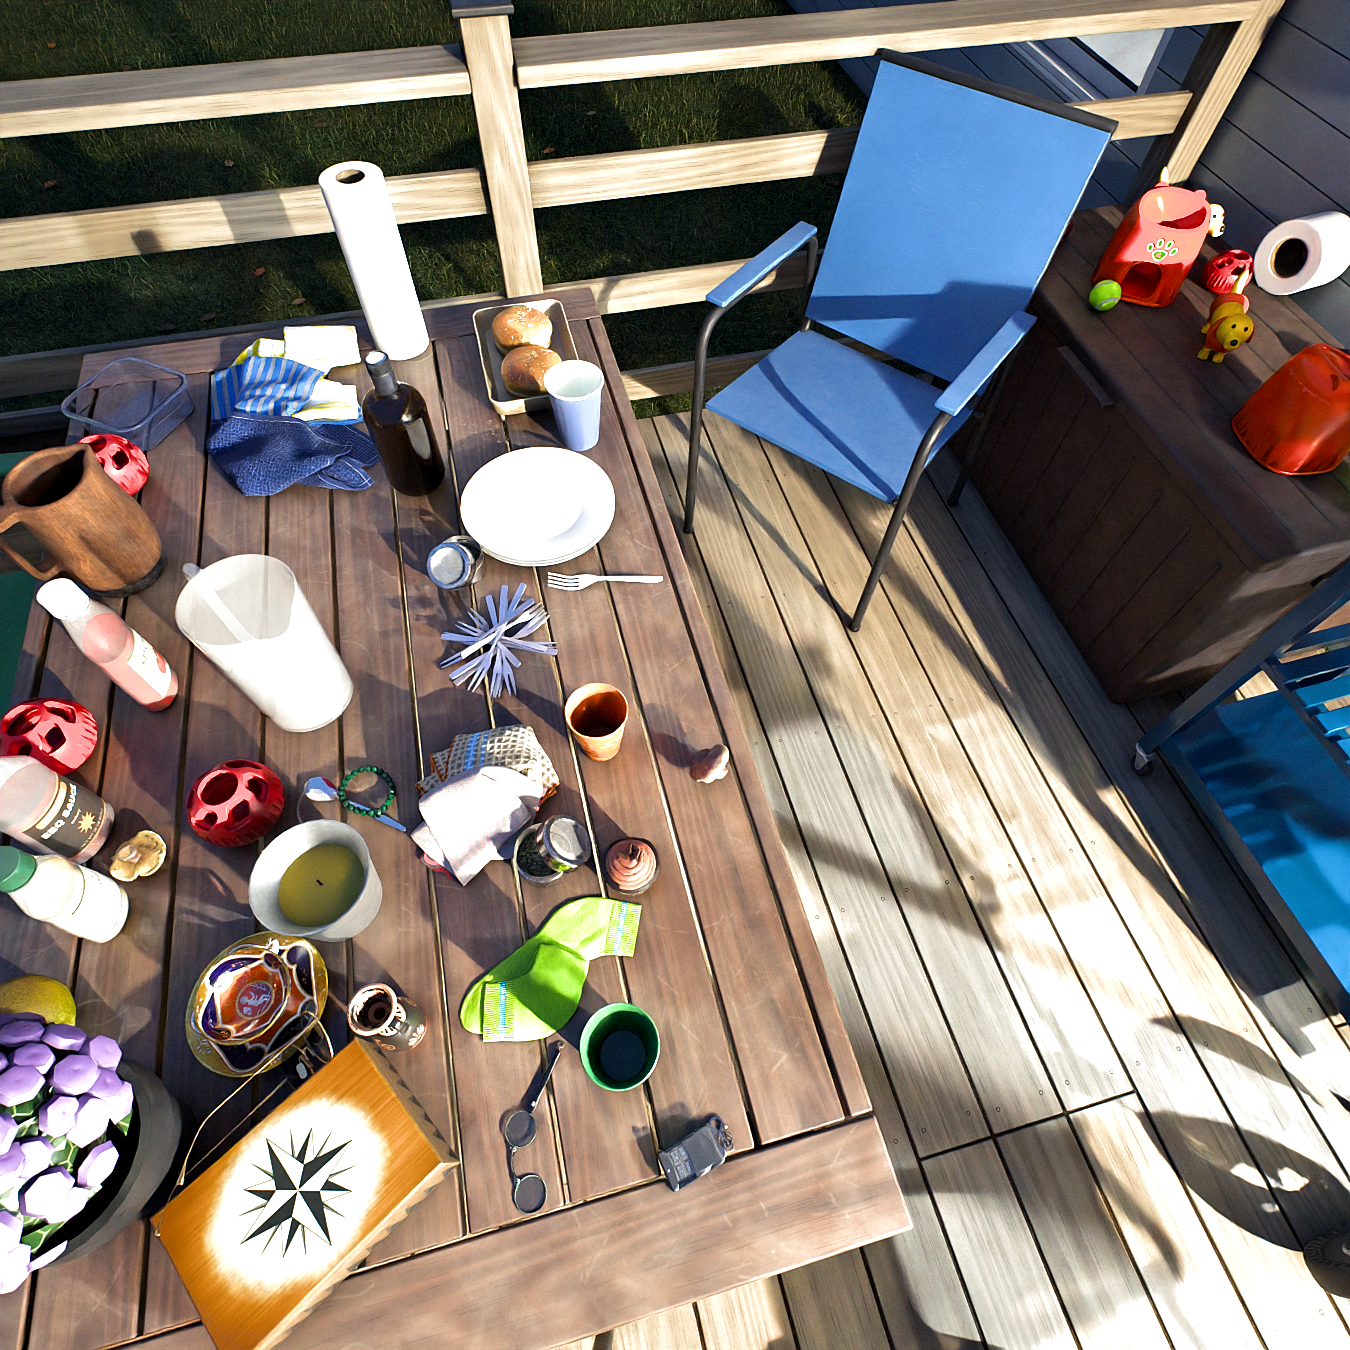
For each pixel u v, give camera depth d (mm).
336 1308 678
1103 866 1659
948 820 1708
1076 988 1529
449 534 1147
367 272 1218
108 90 1382
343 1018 800
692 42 1531
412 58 1472
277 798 880
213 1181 663
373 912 842
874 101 1626
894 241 1740
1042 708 1862
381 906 861
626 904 864
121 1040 786
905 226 1712
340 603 1077
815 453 1691
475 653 1038
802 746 1797
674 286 1973
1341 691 1342
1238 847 1531
